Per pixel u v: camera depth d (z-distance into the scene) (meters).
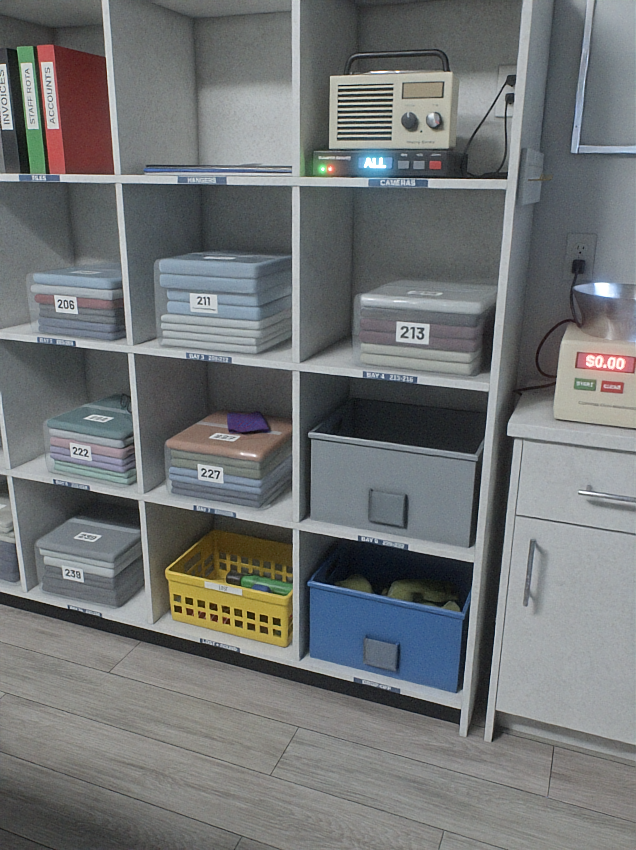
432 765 1.812
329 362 1.775
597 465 1.581
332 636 2.001
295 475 1.860
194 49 2.015
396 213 1.952
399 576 2.246
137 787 1.737
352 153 1.598
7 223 2.084
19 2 1.832
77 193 2.288
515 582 1.730
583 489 1.607
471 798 1.716
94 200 2.273
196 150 2.088
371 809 1.683
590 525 1.625
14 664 2.166
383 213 1.964
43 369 2.293
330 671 1.999
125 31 1.737
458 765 1.812
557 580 1.691
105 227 2.287
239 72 1.992
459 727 1.938
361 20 1.842
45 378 2.306
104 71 1.957
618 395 1.565
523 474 1.646
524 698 1.813
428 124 1.568
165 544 2.201
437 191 1.897
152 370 2.021
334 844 1.594
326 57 1.685
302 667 2.030
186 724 1.938
